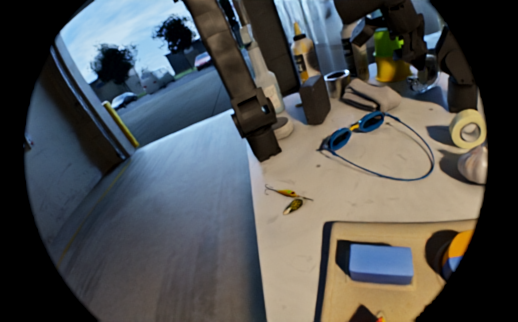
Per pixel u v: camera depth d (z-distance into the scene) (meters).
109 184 2.887
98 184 3.108
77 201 2.722
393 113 0.387
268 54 3.032
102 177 3.333
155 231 1.554
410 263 0.141
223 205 1.514
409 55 0.296
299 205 0.286
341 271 0.181
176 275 1.134
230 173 1.852
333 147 0.350
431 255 0.156
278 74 3.195
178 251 1.291
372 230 0.199
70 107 3.093
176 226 1.513
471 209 0.180
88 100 3.081
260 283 0.929
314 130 0.450
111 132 3.405
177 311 0.938
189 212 1.599
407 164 0.273
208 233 1.332
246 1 2.643
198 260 1.174
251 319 0.802
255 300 0.868
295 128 0.492
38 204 2.080
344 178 0.300
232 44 0.323
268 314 0.187
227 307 0.881
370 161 0.308
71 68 2.855
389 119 0.377
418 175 0.250
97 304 1.102
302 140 0.435
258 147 0.408
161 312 0.957
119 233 1.713
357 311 0.150
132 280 1.206
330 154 0.360
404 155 0.288
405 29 0.307
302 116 0.534
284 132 0.463
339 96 0.539
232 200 1.523
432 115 0.334
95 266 1.441
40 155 2.339
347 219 0.243
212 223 1.398
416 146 0.292
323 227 0.247
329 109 0.493
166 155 2.928
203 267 1.120
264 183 0.363
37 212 2.019
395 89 0.465
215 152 2.360
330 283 0.177
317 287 0.192
